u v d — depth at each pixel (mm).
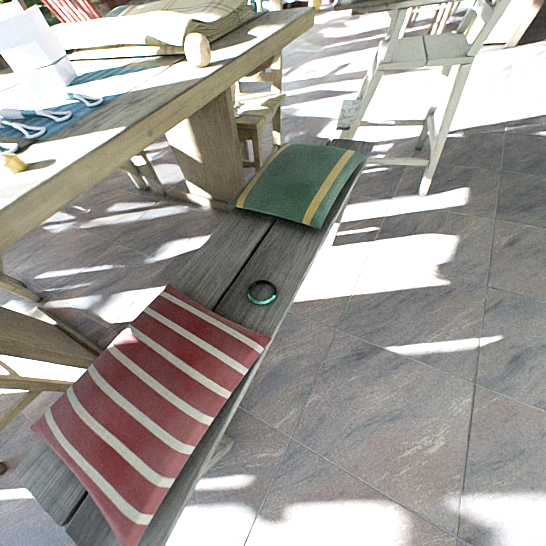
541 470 609
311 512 627
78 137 346
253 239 609
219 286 542
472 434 667
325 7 3894
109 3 2551
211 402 357
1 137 394
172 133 1058
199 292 541
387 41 1007
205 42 416
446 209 1137
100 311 1095
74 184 313
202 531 636
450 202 1158
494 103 1588
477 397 713
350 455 680
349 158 644
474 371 751
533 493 589
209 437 380
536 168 1202
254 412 776
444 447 661
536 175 1178
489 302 864
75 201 1660
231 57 461
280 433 734
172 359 382
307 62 2557
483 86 1734
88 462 330
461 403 710
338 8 769
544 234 986
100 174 336
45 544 668
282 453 705
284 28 543
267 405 782
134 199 1568
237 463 707
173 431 335
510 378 727
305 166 634
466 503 596
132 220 1444
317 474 668
